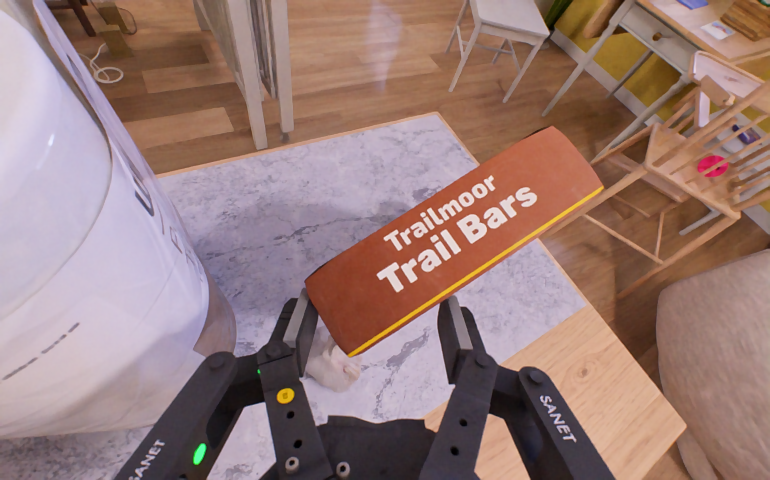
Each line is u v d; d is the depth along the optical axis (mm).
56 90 89
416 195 453
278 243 375
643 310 1532
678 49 1468
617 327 1456
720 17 1555
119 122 223
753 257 1038
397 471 87
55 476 245
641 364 1386
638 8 1540
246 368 118
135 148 240
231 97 1678
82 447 256
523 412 116
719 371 1002
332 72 1946
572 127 2166
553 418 102
